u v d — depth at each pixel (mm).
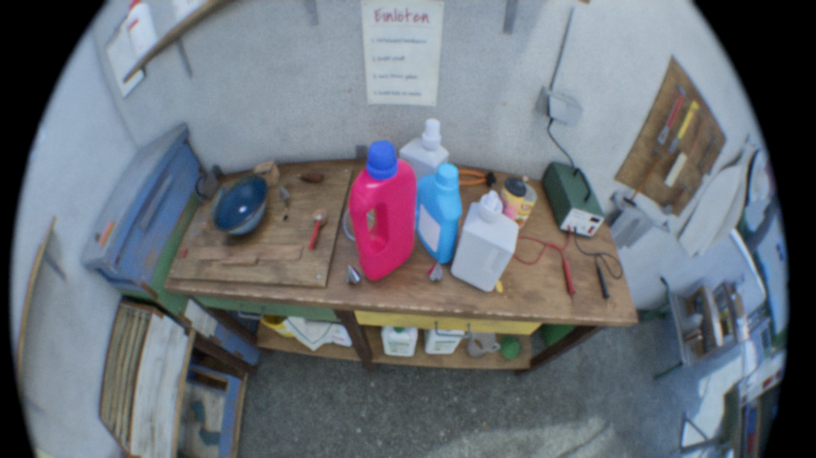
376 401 1305
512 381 1336
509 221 468
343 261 632
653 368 1284
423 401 1305
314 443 1203
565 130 593
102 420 379
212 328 951
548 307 581
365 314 711
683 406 1081
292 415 1259
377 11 394
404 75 551
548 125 549
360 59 514
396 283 607
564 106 479
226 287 605
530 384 1324
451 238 556
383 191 399
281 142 739
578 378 1318
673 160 446
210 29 324
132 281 520
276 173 734
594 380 1303
